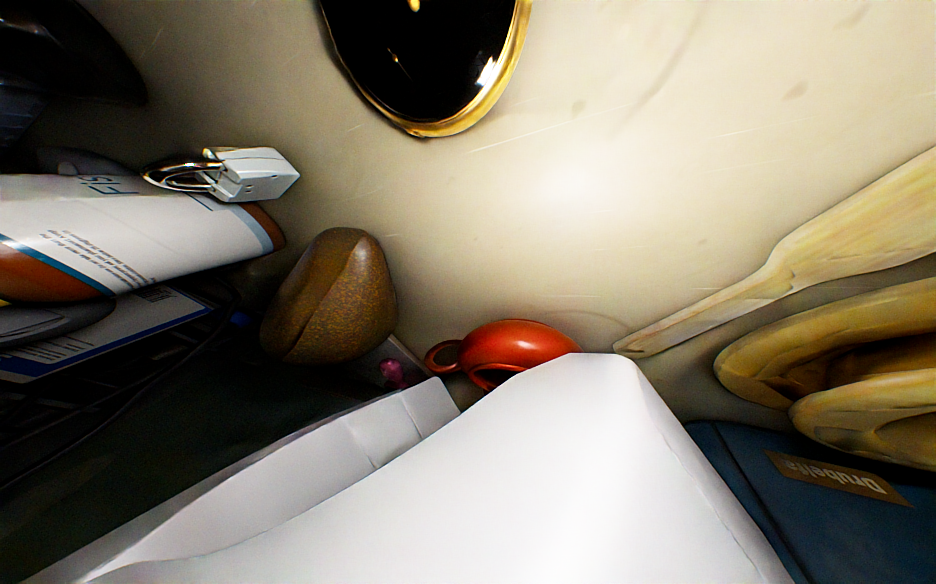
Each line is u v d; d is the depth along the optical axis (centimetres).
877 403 5.8
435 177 7.3
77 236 6.5
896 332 6.1
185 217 8.4
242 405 46.2
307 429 5.9
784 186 5.1
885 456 7.5
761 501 11.1
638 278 8.2
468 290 11.5
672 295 8.3
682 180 5.6
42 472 39.5
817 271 5.9
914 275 5.8
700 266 7.2
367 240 8.8
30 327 10.1
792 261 5.9
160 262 8.2
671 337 9.3
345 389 43.3
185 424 44.1
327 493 5.0
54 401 47.3
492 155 6.3
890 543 9.4
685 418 16.6
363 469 5.8
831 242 5.3
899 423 7.5
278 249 12.6
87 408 50.0
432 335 17.3
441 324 15.4
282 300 8.4
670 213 6.2
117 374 70.4
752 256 6.5
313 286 8.4
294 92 6.4
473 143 6.2
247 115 7.4
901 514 10.1
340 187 8.6
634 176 5.8
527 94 5.1
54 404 47.3
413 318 15.9
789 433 13.5
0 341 9.4
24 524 31.5
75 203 6.6
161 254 8.1
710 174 5.3
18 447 46.9
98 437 45.2
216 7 5.4
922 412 5.6
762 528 10.6
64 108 9.3
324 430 5.7
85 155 10.6
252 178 7.2
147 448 40.2
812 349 7.3
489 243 8.8
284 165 7.8
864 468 11.7
